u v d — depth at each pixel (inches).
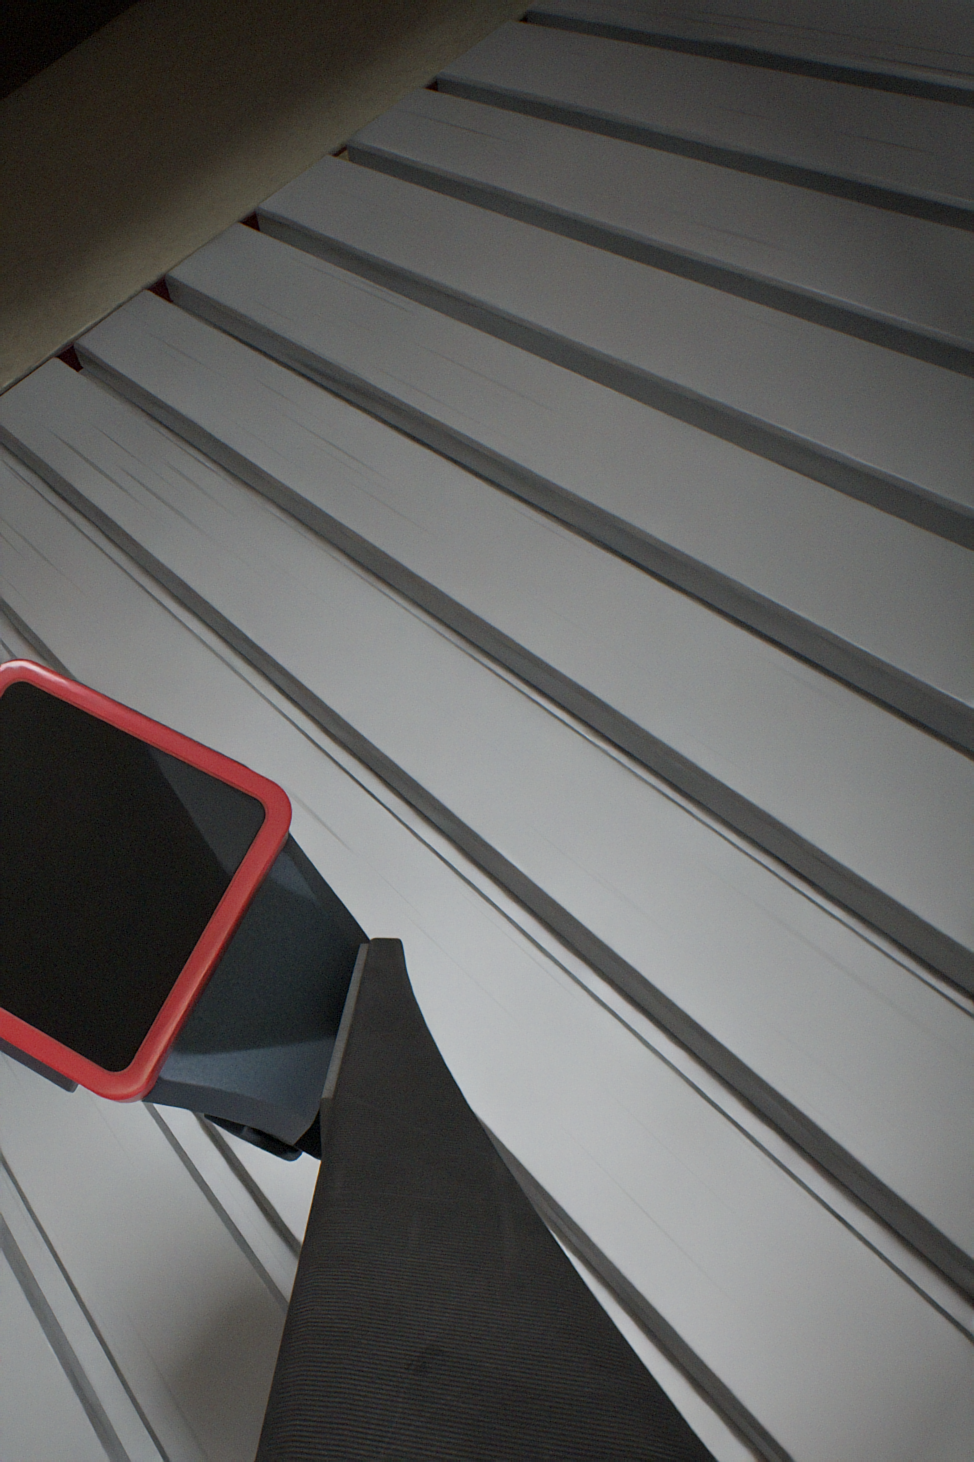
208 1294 9.41
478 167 16.27
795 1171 8.68
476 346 14.28
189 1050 4.78
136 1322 9.51
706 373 12.60
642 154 15.02
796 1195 8.19
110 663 13.80
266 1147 6.06
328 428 14.54
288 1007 5.03
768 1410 7.61
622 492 12.17
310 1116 5.40
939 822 9.17
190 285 17.52
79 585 14.78
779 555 11.03
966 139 12.96
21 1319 9.91
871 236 12.74
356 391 15.01
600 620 11.42
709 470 11.89
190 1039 4.78
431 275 15.38
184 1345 9.27
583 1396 2.44
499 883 10.85
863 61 14.32
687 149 15.01
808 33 15.03
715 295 13.17
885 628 10.22
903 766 9.51
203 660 13.23
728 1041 8.91
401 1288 2.84
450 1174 3.30
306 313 16.01
